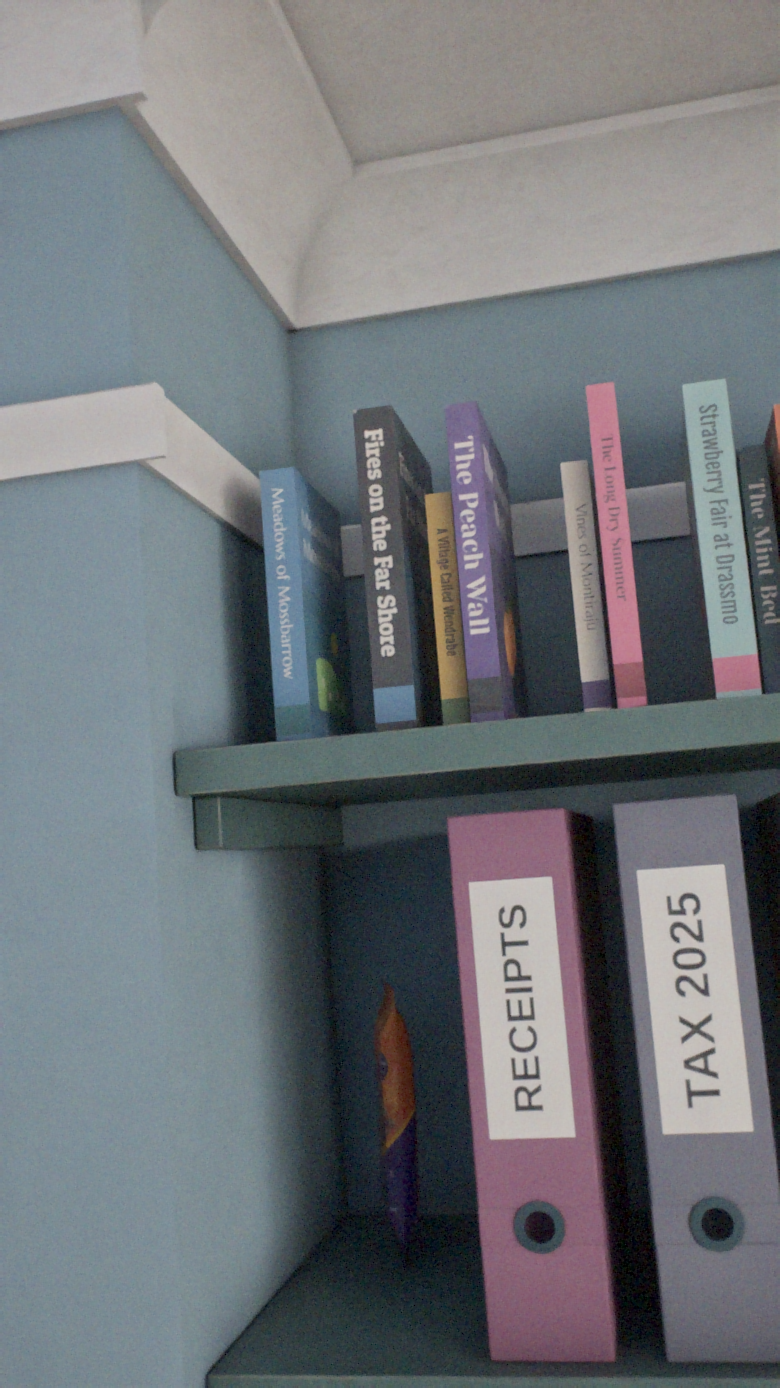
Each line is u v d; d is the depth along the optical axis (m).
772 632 0.827
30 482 0.801
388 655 0.855
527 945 0.752
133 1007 0.747
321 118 1.000
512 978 0.752
